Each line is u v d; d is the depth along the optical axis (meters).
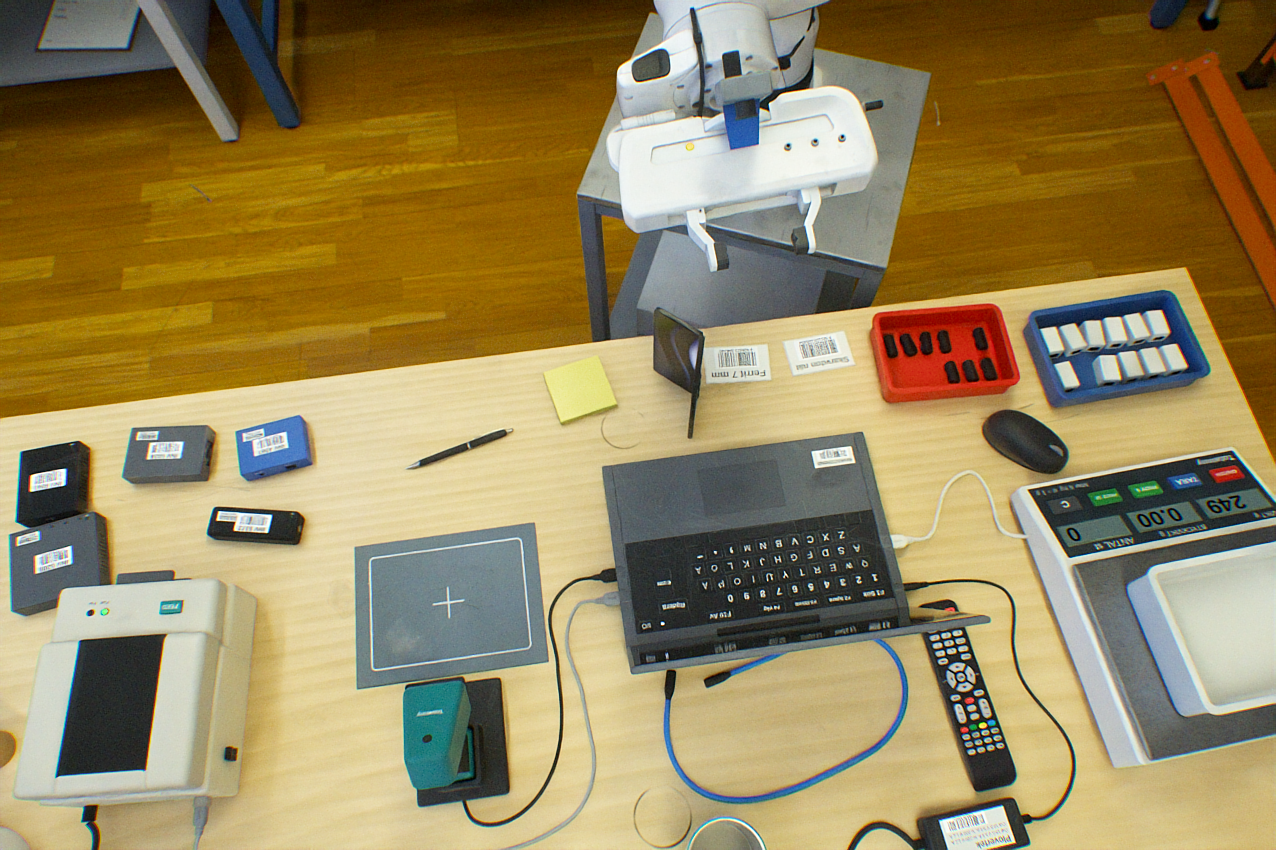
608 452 1.151
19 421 1.177
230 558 1.100
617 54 2.412
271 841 0.973
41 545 1.080
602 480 1.136
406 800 0.988
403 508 1.124
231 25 2.013
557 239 2.175
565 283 2.125
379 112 2.339
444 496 1.129
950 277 2.121
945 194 2.217
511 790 0.992
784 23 1.148
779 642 0.834
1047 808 0.979
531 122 2.321
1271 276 2.083
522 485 1.134
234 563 1.098
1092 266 2.129
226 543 1.108
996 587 1.077
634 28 2.449
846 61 1.443
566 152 2.281
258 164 2.275
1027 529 1.076
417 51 2.423
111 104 2.359
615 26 2.452
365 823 0.980
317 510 1.124
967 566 1.087
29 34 2.162
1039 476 1.132
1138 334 1.183
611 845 0.969
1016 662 1.038
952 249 2.152
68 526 1.089
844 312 1.230
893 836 0.969
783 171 0.700
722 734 1.013
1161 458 1.140
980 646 1.049
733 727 1.016
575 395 1.173
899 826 0.973
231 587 1.012
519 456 1.150
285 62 2.412
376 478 1.140
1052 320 1.202
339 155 2.284
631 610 1.051
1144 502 1.057
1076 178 2.233
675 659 0.814
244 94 2.368
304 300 2.113
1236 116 2.263
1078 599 0.996
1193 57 2.387
